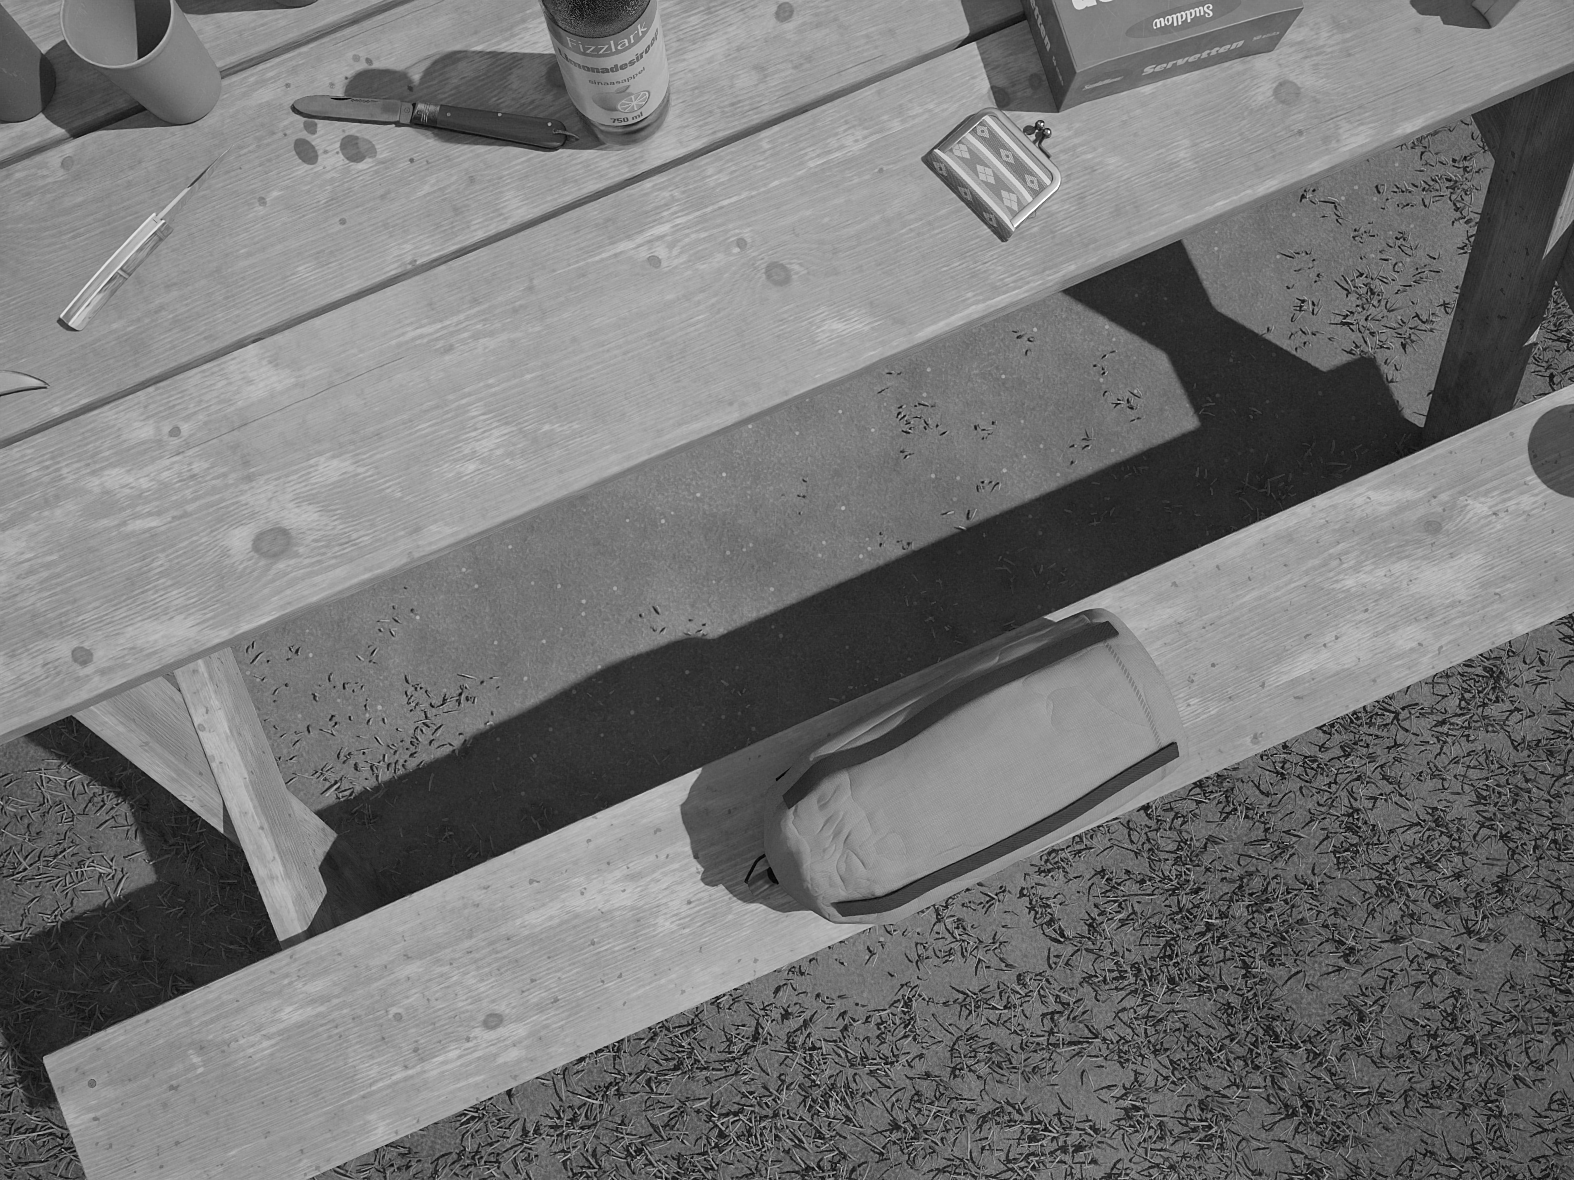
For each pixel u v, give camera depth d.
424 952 1.215
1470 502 1.258
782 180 0.978
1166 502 1.712
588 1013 1.210
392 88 0.985
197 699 1.268
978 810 1.074
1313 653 1.244
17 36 0.924
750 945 1.216
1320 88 0.985
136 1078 1.203
